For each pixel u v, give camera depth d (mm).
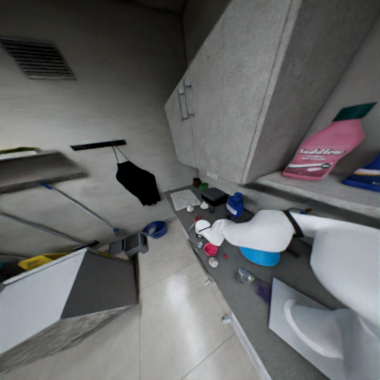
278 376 273
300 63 219
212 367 633
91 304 595
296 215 224
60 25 495
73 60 563
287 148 404
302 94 272
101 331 819
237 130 353
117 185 1090
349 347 188
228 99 332
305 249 540
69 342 658
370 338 149
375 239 144
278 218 230
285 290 408
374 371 130
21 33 472
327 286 131
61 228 1135
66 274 619
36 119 632
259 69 237
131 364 677
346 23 207
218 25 266
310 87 268
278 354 300
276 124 301
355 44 244
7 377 693
